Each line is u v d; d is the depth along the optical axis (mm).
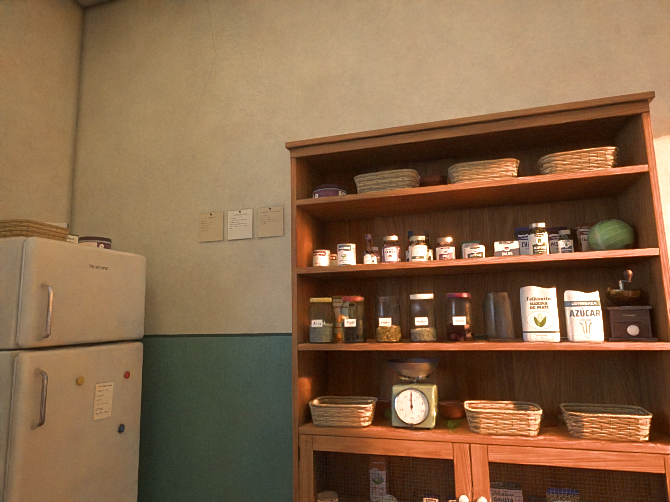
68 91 2702
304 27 2371
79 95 2768
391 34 2223
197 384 2276
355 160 2041
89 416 1856
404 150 1930
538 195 1771
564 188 1678
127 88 2665
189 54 2566
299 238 1856
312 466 1682
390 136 1761
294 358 1758
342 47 2291
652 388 1584
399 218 2065
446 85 2108
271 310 2213
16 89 2385
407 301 2005
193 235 2399
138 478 2302
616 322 1525
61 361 1747
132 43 2700
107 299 1987
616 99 1529
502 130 1642
